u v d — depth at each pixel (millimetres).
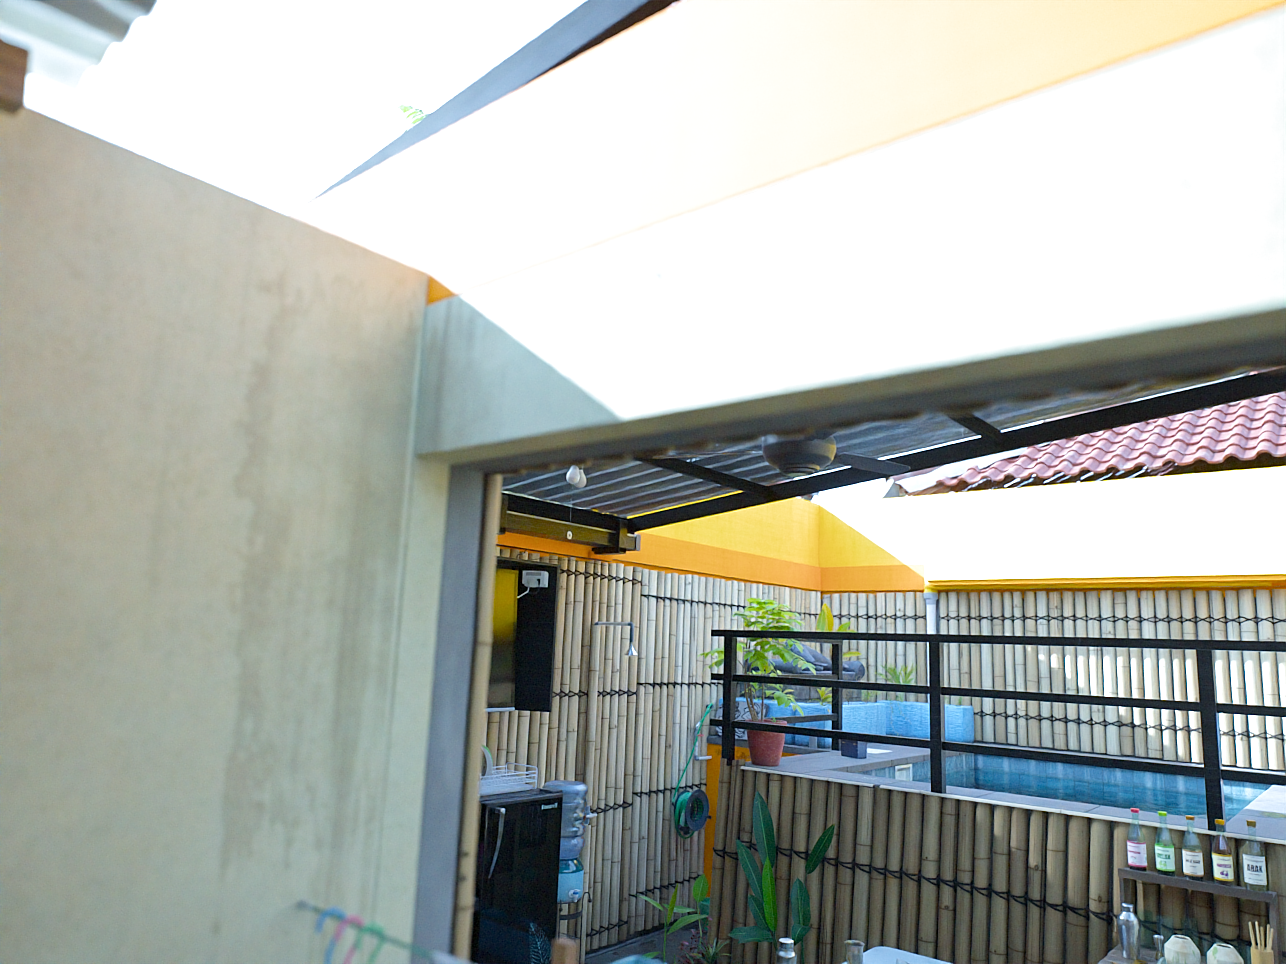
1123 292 794
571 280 1271
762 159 1083
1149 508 6976
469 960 4448
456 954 1440
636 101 1244
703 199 1134
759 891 4845
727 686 5434
